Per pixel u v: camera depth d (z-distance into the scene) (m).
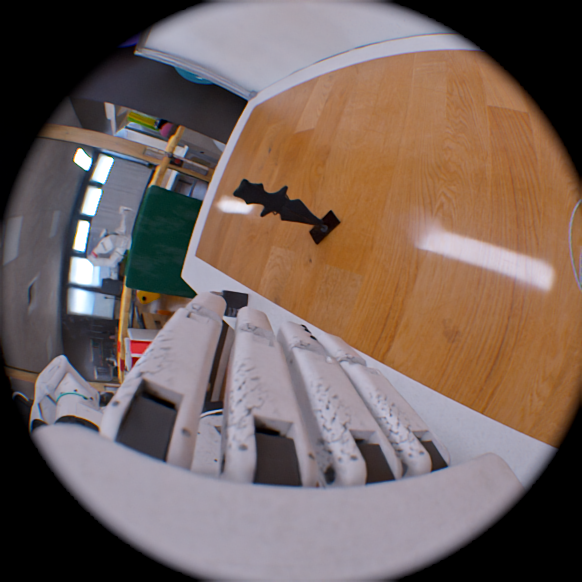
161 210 1.135
